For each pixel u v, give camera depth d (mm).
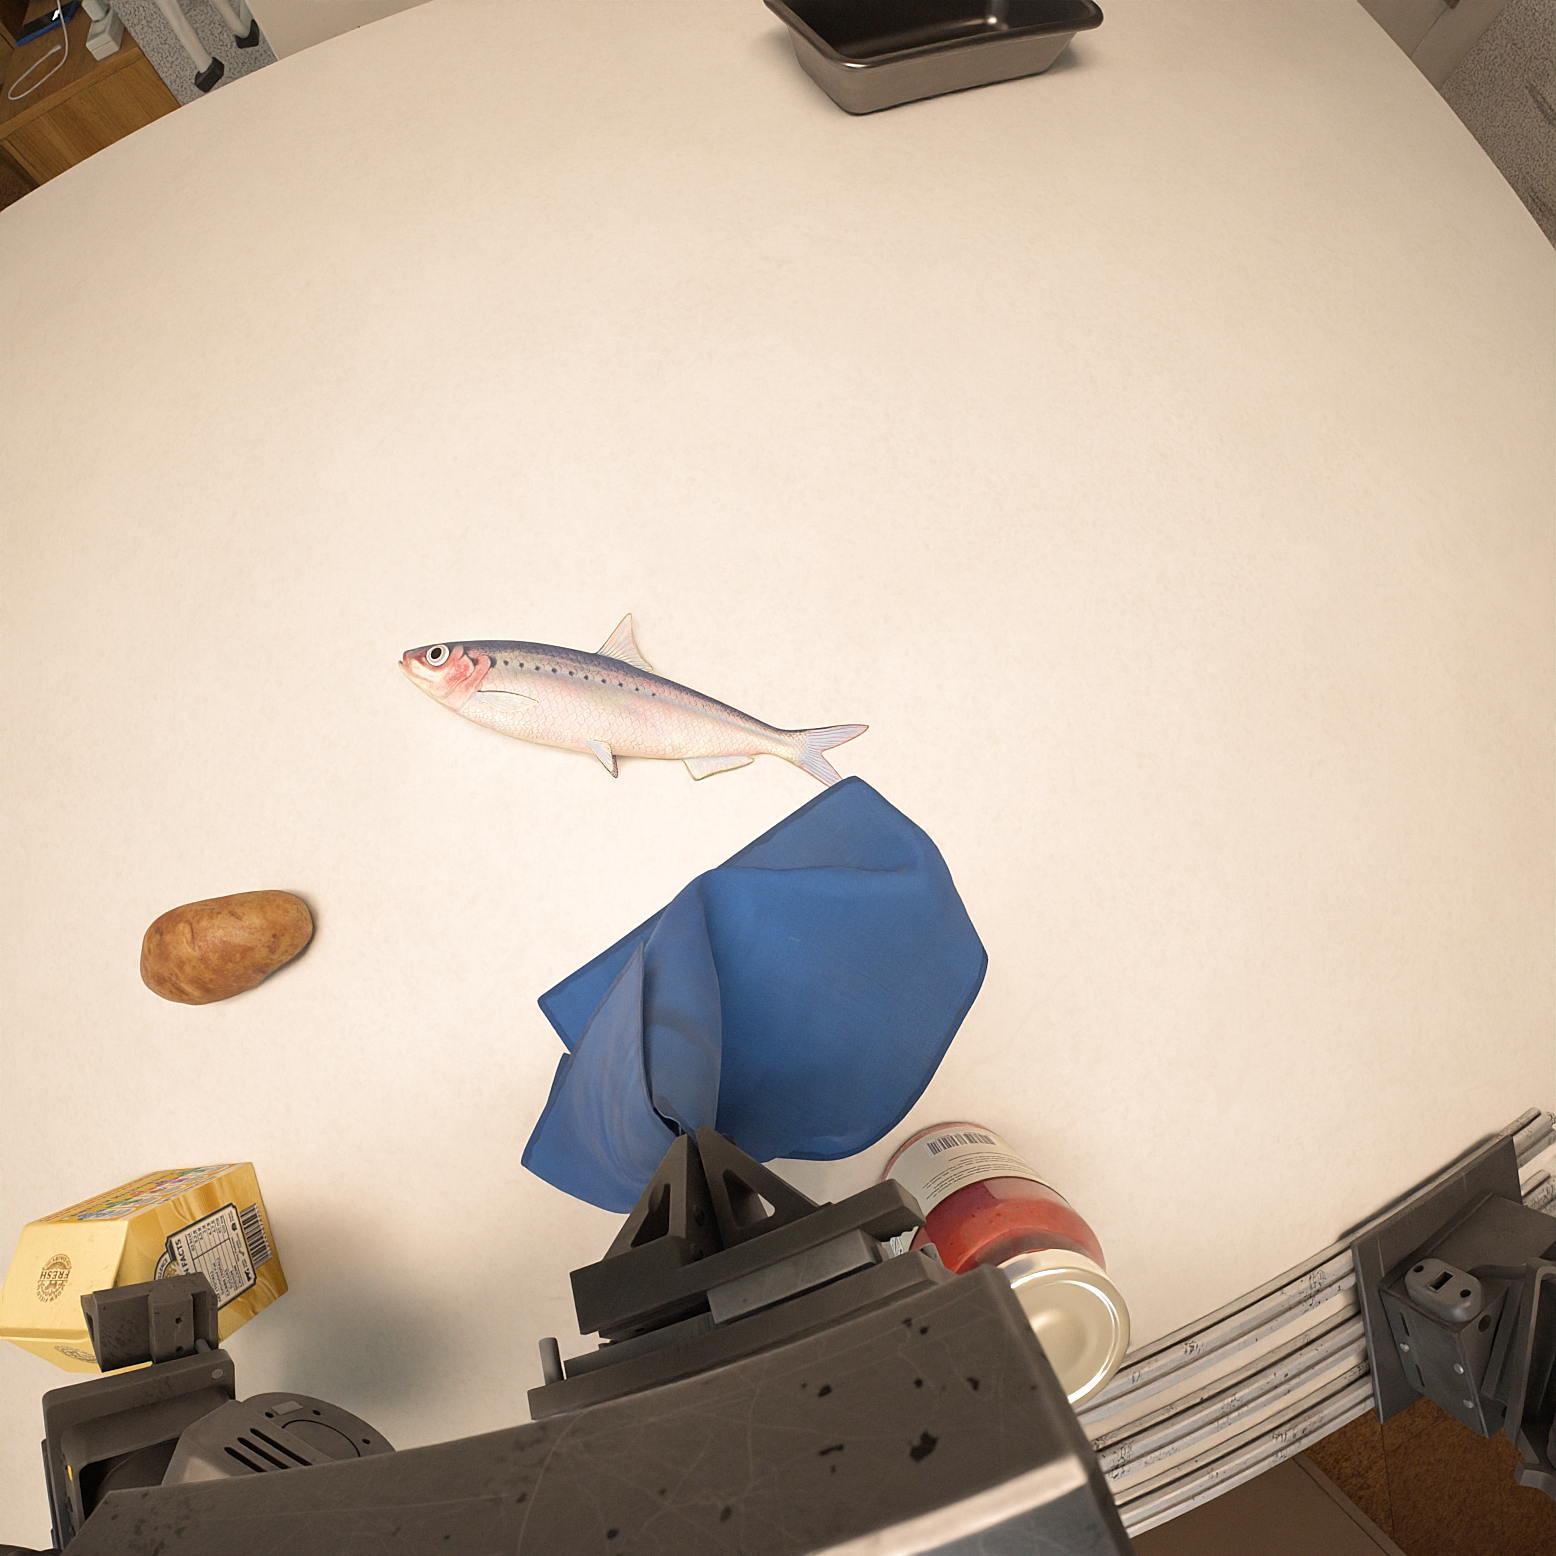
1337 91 495
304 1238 365
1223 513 425
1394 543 424
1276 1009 383
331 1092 377
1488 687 411
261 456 431
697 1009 285
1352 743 405
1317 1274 344
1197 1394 347
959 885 394
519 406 433
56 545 425
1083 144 470
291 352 443
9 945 386
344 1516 56
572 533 421
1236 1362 353
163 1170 368
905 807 400
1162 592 417
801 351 438
